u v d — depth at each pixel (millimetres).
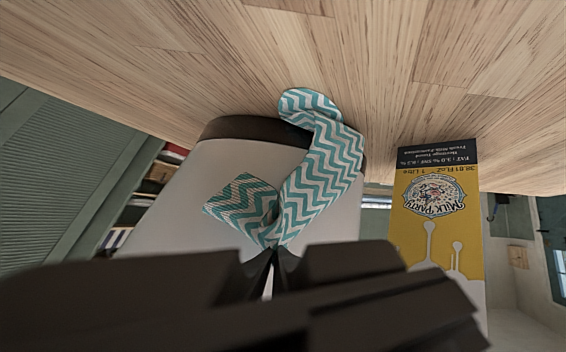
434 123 166
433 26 86
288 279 53
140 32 98
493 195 2988
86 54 115
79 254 1286
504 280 2567
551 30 84
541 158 228
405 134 190
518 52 95
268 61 111
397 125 174
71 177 1227
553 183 336
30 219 1097
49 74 135
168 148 1694
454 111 147
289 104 149
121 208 1417
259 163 154
